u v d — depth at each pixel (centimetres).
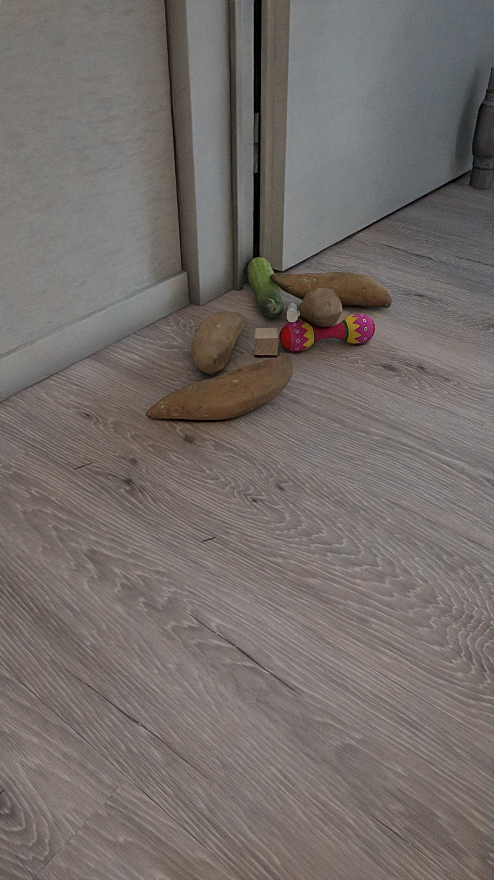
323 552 68.0
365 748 51.9
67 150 84.0
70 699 55.1
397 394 90.7
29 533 70.0
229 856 45.9
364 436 83.3
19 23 73.4
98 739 52.4
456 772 50.5
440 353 99.4
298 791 49.3
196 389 83.2
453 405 88.7
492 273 122.0
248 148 105.6
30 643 59.4
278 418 86.3
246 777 50.1
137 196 95.7
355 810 48.3
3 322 86.1
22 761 51.1
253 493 75.0
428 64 133.4
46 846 46.4
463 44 141.8
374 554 67.8
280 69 101.9
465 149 162.7
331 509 73.0
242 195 108.8
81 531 70.3
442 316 108.7
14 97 76.1
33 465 78.8
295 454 80.5
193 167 98.0
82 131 84.7
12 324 87.3
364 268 123.6
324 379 93.7
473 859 45.8
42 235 85.8
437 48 133.8
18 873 45.1
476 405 88.7
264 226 115.9
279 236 117.0
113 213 93.5
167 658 58.2
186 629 60.6
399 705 54.8
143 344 101.3
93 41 81.2
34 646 59.1
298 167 112.4
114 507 73.2
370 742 52.3
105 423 85.4
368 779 50.0
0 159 77.5
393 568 66.4
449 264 125.1
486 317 108.4
